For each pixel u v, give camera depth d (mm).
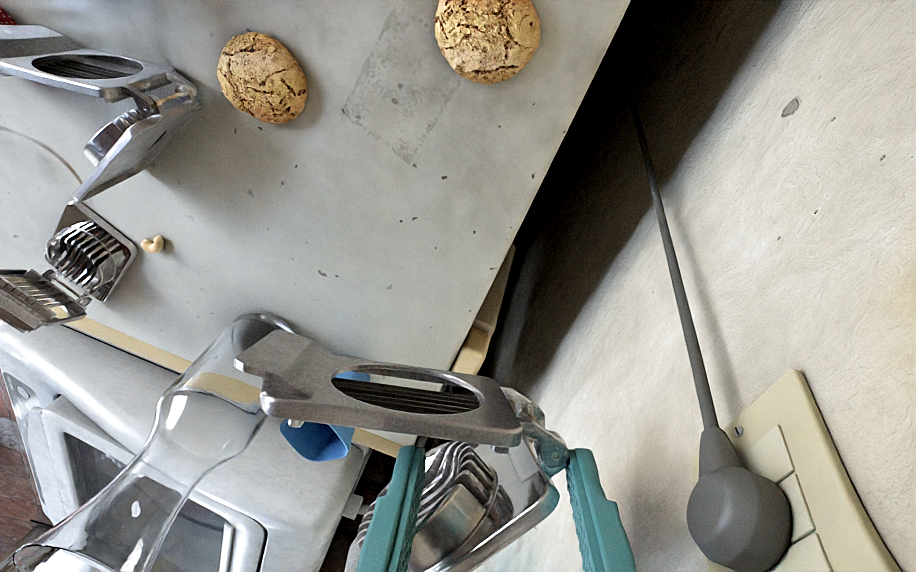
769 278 278
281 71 412
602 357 477
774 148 329
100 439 717
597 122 1109
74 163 529
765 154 338
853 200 238
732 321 296
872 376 189
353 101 431
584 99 1243
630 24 1137
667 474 296
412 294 532
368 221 493
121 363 762
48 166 539
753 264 299
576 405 493
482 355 570
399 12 385
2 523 3498
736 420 246
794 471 198
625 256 536
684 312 303
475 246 484
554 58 381
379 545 183
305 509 695
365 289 541
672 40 735
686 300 313
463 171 444
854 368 199
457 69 381
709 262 353
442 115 421
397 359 590
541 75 389
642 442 340
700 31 610
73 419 723
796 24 369
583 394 486
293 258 538
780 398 223
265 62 408
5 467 3045
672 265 346
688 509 209
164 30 430
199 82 450
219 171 497
